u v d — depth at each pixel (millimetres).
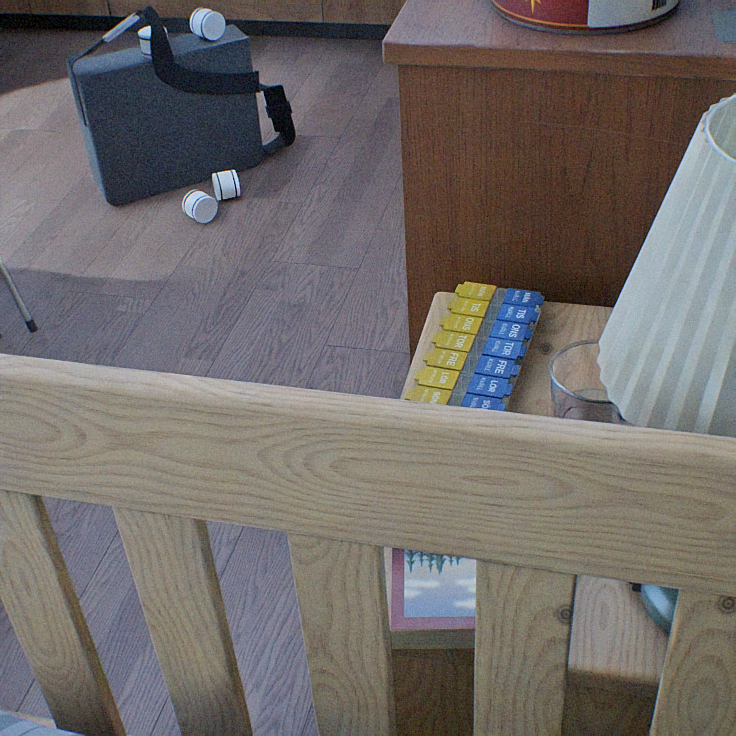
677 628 583
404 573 735
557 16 899
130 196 2472
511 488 539
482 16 952
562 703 652
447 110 952
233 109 2471
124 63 2314
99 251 2321
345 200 2433
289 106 2566
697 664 597
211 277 2213
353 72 3001
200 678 733
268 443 562
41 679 788
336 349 1995
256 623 1505
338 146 2647
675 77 883
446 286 1073
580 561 560
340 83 2947
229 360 1987
